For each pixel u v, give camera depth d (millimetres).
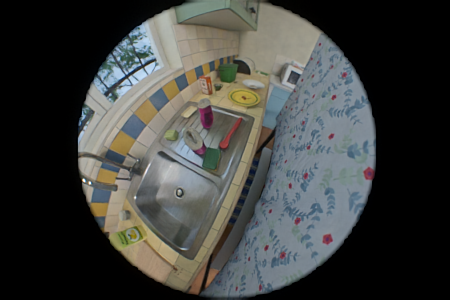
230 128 449
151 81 313
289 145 328
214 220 259
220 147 364
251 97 574
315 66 154
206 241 215
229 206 285
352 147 53
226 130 440
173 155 377
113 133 172
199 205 420
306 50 392
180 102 510
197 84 571
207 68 562
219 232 236
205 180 488
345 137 72
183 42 243
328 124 128
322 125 151
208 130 446
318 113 169
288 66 547
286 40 425
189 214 392
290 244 90
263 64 883
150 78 309
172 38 189
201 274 425
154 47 201
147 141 374
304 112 256
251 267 111
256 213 344
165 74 330
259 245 164
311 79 198
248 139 414
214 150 357
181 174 501
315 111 183
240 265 150
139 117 280
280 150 408
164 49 249
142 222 213
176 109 505
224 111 501
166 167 485
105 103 131
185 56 328
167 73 334
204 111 402
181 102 518
